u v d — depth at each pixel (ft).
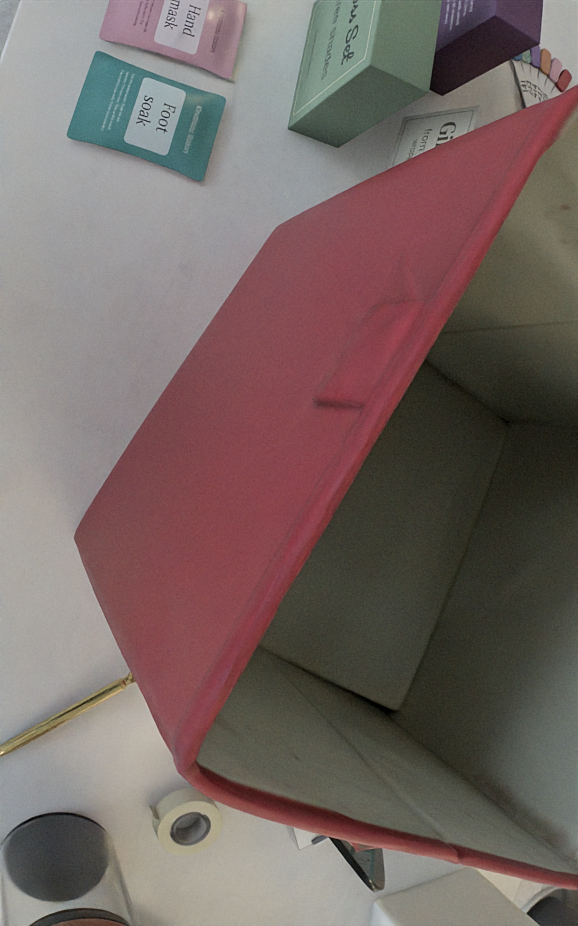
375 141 1.575
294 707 1.033
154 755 1.528
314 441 0.662
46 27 1.201
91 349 1.353
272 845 1.716
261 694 0.991
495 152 0.713
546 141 0.638
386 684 1.511
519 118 0.723
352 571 1.509
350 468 0.580
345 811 0.686
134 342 1.390
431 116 1.533
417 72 1.161
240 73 1.402
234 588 0.625
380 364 0.632
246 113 1.423
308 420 0.702
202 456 0.921
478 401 1.737
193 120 1.353
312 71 1.377
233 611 0.602
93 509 1.327
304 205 1.516
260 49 1.413
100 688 1.450
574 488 1.456
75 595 1.402
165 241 1.388
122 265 1.356
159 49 1.299
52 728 1.377
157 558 0.846
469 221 0.662
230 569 0.654
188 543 0.784
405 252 0.754
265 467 0.723
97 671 1.442
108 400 1.383
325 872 1.815
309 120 1.402
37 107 1.226
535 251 1.005
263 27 1.407
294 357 0.849
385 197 0.944
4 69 1.182
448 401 1.696
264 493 0.687
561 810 1.044
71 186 1.284
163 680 0.647
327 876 1.821
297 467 0.660
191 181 1.393
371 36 1.124
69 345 1.332
